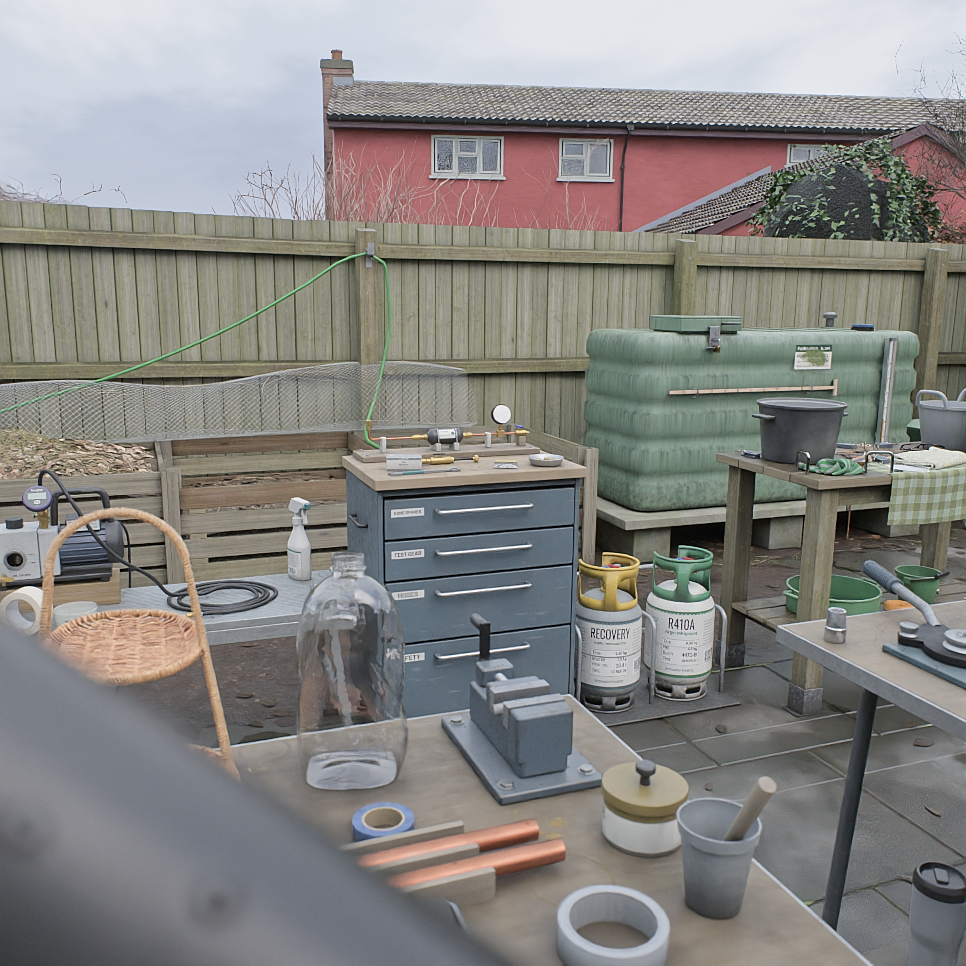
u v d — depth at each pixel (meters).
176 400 4.892
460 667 2.735
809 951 0.799
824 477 2.937
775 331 4.998
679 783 0.959
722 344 4.796
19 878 0.070
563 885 0.886
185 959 0.071
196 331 4.858
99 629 0.983
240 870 0.076
